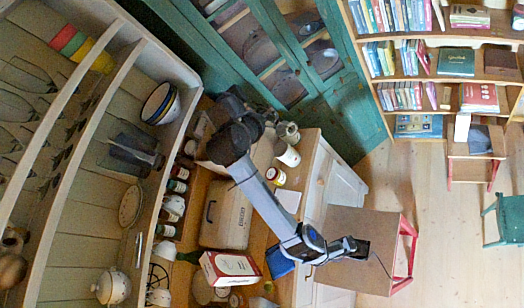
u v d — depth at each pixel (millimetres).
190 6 405
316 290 1003
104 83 288
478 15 863
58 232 249
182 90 562
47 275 215
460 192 1803
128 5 293
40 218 184
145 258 400
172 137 503
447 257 1672
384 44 1039
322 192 1085
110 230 378
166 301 460
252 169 389
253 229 861
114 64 300
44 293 204
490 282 1613
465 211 1762
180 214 546
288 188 909
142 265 389
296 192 897
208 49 541
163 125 529
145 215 431
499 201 1163
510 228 1266
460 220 1744
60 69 220
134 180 458
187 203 634
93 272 319
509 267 1638
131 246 404
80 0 191
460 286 1612
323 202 1098
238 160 358
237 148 348
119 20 262
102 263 347
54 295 222
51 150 229
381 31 928
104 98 275
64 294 243
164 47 392
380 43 1031
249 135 398
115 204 396
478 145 1413
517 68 1134
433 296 1596
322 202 1087
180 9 389
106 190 368
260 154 858
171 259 500
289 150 856
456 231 1722
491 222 1734
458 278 1628
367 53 1050
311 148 958
